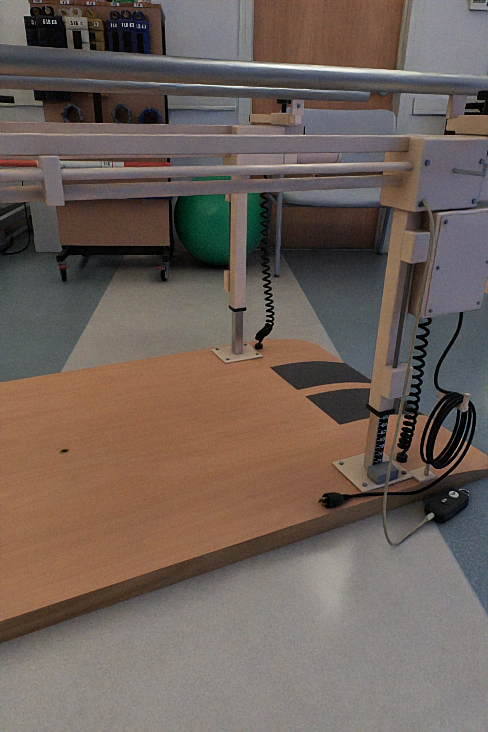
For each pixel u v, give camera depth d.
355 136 0.952
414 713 0.852
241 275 1.846
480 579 1.101
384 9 3.249
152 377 1.797
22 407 1.599
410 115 3.406
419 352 2.161
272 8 3.206
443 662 0.932
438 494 1.347
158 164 2.807
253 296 2.788
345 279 3.113
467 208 1.096
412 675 0.909
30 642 0.952
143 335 2.270
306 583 1.082
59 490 1.253
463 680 0.903
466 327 2.431
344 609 1.027
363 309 2.632
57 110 2.742
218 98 3.277
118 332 2.296
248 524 1.161
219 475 1.316
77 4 2.560
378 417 1.258
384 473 1.277
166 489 1.263
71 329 2.317
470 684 0.897
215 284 2.972
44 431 1.482
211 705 0.857
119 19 2.543
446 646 0.960
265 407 1.627
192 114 3.316
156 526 1.150
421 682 0.899
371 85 1.006
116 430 1.493
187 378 1.795
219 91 1.512
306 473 1.330
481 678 0.907
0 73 0.765
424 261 1.079
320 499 1.197
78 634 0.968
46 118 2.753
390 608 1.032
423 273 1.106
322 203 2.951
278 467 1.351
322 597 1.052
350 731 0.825
